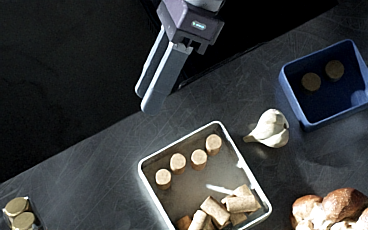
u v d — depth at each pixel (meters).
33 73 2.459
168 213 1.509
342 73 1.557
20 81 2.452
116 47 2.486
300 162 1.541
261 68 1.582
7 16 2.499
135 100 2.449
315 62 1.583
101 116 2.434
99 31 2.496
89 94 2.449
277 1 2.270
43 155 2.402
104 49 2.483
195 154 1.490
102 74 2.465
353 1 1.620
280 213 1.518
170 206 1.512
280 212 1.518
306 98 1.567
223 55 2.229
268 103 1.566
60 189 1.517
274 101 1.567
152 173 1.525
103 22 2.503
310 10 2.267
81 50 2.480
